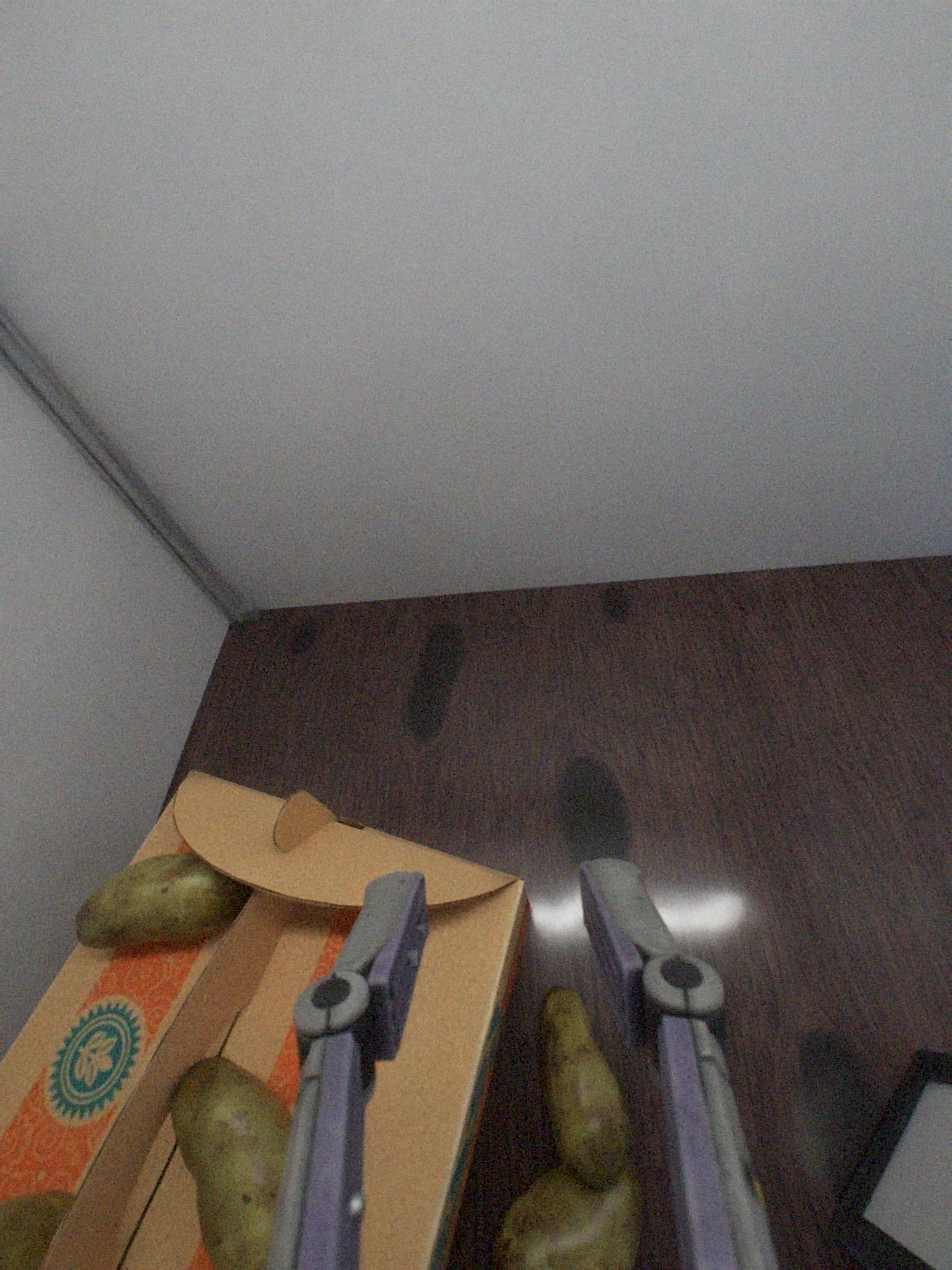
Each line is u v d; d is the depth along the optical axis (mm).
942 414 447
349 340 399
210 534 570
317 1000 80
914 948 385
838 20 266
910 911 398
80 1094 302
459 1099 279
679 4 263
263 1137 242
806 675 525
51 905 407
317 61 279
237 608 668
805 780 465
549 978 403
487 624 618
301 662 621
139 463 494
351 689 588
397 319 387
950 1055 322
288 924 341
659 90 288
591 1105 306
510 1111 361
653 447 476
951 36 271
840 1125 336
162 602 554
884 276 361
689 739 502
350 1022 77
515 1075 372
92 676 460
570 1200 308
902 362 410
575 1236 294
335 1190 54
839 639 544
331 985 83
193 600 605
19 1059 316
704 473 499
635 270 359
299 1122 62
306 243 348
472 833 476
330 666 612
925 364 411
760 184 321
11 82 287
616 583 629
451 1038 295
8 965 372
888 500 525
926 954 382
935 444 471
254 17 267
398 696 575
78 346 404
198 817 349
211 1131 241
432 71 282
